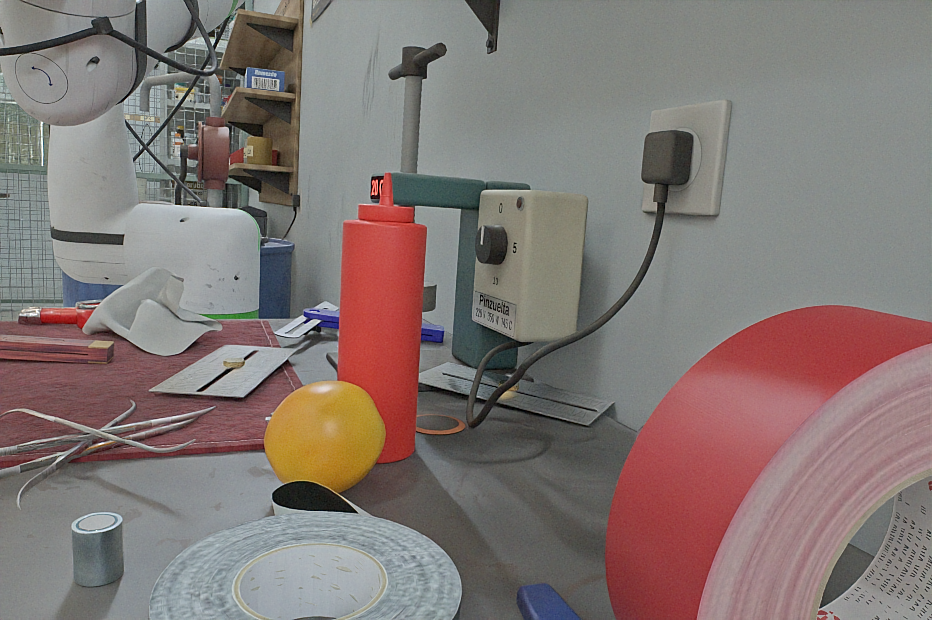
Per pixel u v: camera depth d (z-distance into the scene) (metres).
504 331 0.583
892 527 0.230
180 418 0.442
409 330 0.428
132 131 1.061
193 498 0.366
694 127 0.494
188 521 0.339
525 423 0.538
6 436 0.421
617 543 0.197
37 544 0.305
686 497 0.170
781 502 0.156
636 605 0.186
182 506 0.355
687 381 0.197
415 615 0.223
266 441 0.363
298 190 2.185
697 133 0.491
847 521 0.162
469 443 0.483
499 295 0.594
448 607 0.229
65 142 0.922
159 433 0.443
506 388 0.473
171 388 0.525
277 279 1.687
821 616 0.227
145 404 0.505
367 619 0.219
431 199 0.618
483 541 0.341
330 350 0.752
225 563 0.246
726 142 0.473
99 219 0.955
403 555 0.261
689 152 0.491
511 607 0.285
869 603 0.223
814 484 0.157
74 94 0.549
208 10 0.779
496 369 0.683
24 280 5.013
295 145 2.172
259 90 2.107
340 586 0.266
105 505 0.349
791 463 0.155
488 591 0.296
